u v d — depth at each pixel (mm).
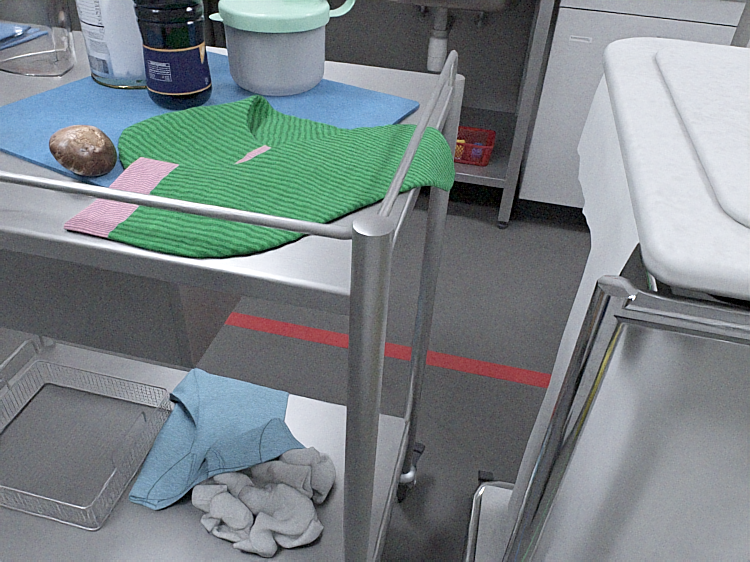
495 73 2383
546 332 1659
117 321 492
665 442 442
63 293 488
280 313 1670
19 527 892
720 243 332
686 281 323
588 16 1670
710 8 1591
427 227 839
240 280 402
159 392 1112
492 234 2040
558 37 1719
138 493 929
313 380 1480
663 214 354
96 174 475
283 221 368
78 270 468
